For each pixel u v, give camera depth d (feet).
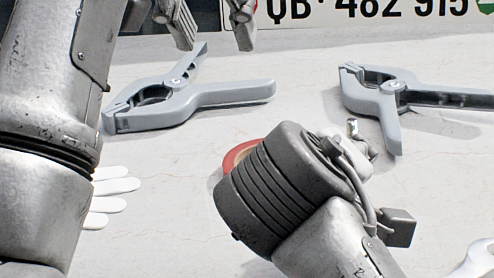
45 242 1.161
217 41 4.001
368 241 1.540
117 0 1.372
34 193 1.153
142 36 4.122
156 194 2.784
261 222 1.600
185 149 3.054
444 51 3.754
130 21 1.650
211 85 3.308
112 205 2.714
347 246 1.516
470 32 3.951
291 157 1.580
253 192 1.604
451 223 2.537
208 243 2.517
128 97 3.258
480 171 2.801
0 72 1.249
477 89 3.078
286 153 1.588
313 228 1.563
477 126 3.092
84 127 1.251
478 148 2.943
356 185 1.633
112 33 1.369
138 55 3.899
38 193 1.158
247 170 1.638
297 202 1.584
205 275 2.376
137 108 3.183
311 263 1.530
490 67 3.571
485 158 2.877
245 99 3.317
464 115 3.178
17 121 1.195
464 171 2.808
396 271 1.548
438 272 2.325
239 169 1.657
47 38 1.253
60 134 1.216
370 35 3.971
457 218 2.559
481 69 3.557
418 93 3.263
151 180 2.868
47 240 1.166
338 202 1.568
